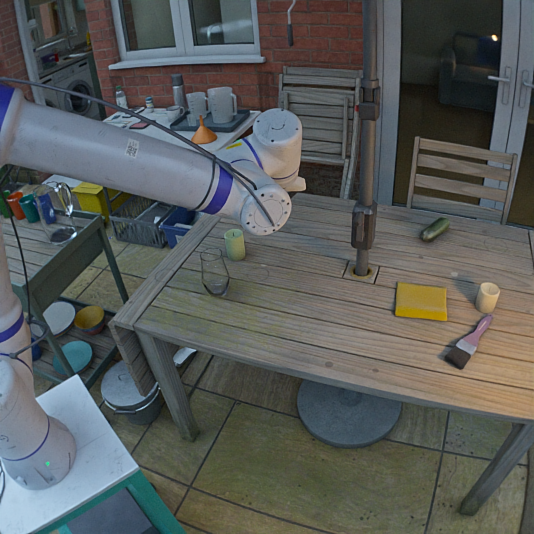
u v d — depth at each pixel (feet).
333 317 4.069
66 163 1.953
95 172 2.047
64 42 15.767
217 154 2.939
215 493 5.162
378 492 4.997
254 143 2.925
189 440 5.749
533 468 4.822
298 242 5.013
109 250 5.660
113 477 2.908
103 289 8.452
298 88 7.691
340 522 4.742
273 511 4.933
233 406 6.221
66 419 3.315
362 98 3.356
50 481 2.825
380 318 4.008
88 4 8.280
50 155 1.890
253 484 5.237
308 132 7.937
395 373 3.511
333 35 7.194
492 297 3.788
